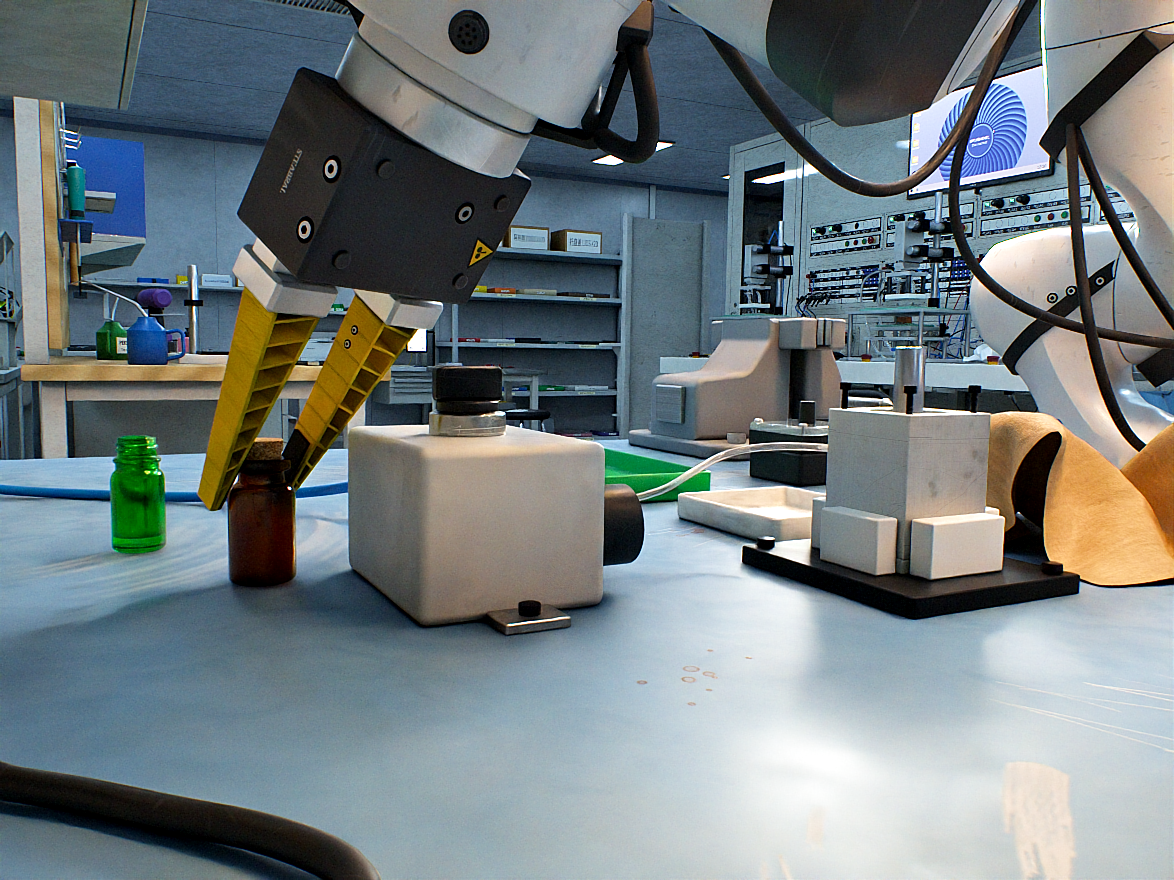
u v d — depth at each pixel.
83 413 2.682
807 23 0.316
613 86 0.322
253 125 6.810
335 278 0.310
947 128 4.536
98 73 0.629
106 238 3.195
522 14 0.270
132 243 3.232
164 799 0.181
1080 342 0.740
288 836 0.168
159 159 6.976
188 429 2.812
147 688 0.259
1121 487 0.440
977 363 3.433
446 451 0.315
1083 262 0.642
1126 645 0.312
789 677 0.275
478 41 0.262
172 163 7.018
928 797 0.202
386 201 0.304
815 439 0.672
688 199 9.106
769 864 0.174
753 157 5.870
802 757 0.221
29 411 4.866
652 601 0.356
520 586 0.330
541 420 5.458
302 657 0.286
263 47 5.033
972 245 4.450
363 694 0.256
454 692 0.259
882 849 0.180
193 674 0.270
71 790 0.187
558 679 0.270
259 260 0.314
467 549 0.320
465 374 0.363
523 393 7.931
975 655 0.298
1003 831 0.188
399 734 0.230
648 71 0.299
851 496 0.394
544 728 0.235
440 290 0.349
